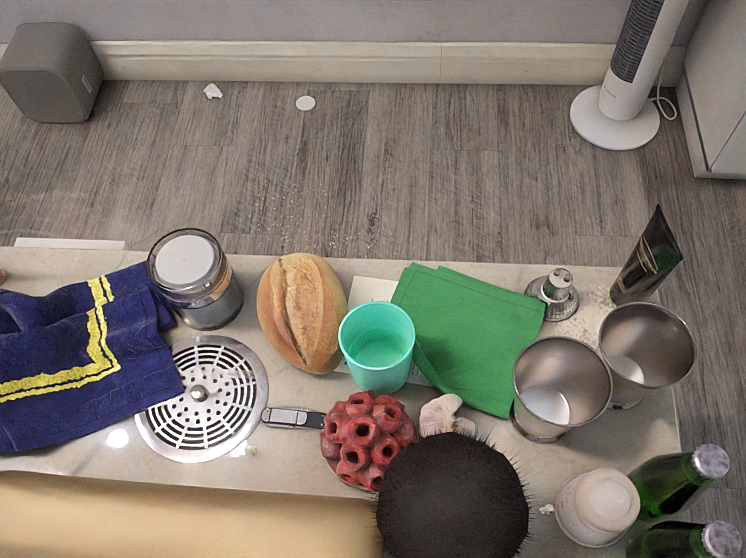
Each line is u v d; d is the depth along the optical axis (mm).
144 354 744
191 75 2031
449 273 779
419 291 769
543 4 1730
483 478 524
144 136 1948
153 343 738
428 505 513
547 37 1827
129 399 720
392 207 1774
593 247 1678
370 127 1917
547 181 1787
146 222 1795
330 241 1732
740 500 1360
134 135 1952
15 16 1882
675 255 609
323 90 1999
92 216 1815
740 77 1484
